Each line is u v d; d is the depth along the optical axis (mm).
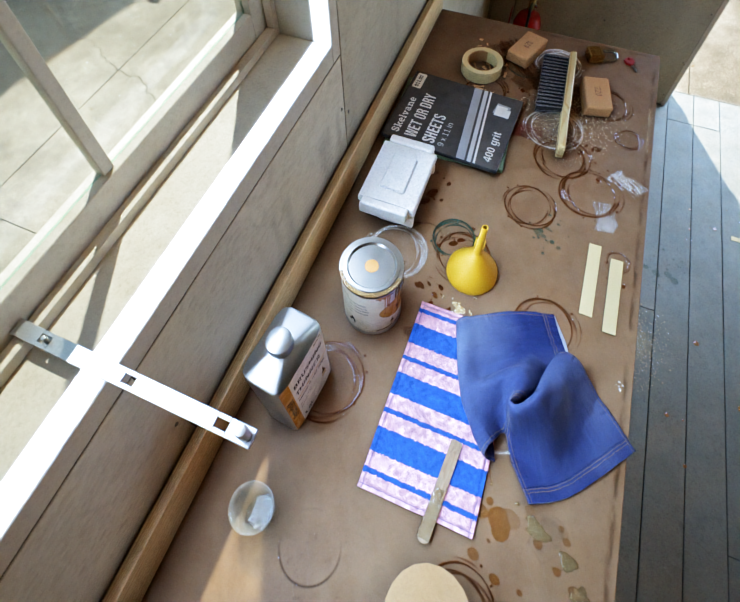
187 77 584
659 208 2056
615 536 609
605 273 816
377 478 647
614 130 998
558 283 807
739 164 2182
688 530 1417
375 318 716
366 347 751
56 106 424
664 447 1541
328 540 612
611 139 984
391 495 635
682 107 2390
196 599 581
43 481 391
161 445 556
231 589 586
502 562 596
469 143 959
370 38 838
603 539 608
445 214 888
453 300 793
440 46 1161
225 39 624
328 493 641
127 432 484
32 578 412
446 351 741
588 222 873
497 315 772
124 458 492
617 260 828
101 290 481
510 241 854
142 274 490
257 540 613
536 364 701
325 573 593
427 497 633
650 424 1580
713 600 1326
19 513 377
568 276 814
